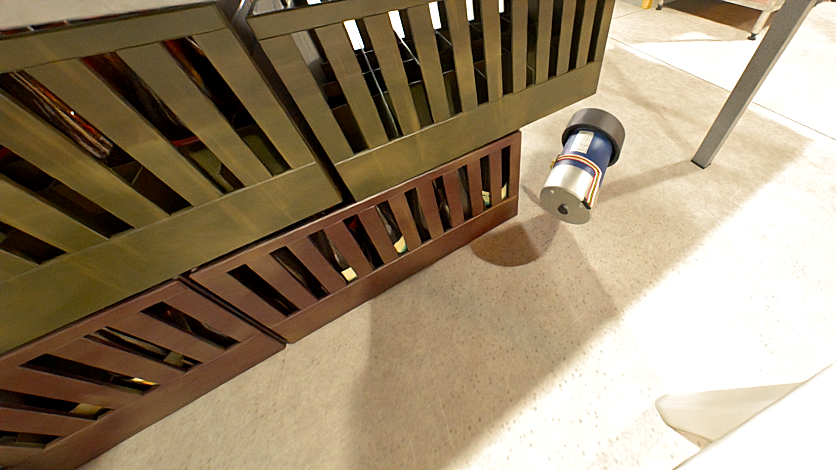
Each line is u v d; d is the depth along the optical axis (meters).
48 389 0.342
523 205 0.780
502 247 0.689
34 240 0.289
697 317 0.571
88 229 0.281
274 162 0.435
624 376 0.503
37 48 0.207
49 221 0.262
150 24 0.230
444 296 0.607
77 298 0.306
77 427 0.389
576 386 0.494
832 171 0.858
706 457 0.172
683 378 0.500
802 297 0.596
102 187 0.269
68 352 0.331
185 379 0.444
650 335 0.549
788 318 0.567
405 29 0.699
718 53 1.479
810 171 0.859
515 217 0.752
